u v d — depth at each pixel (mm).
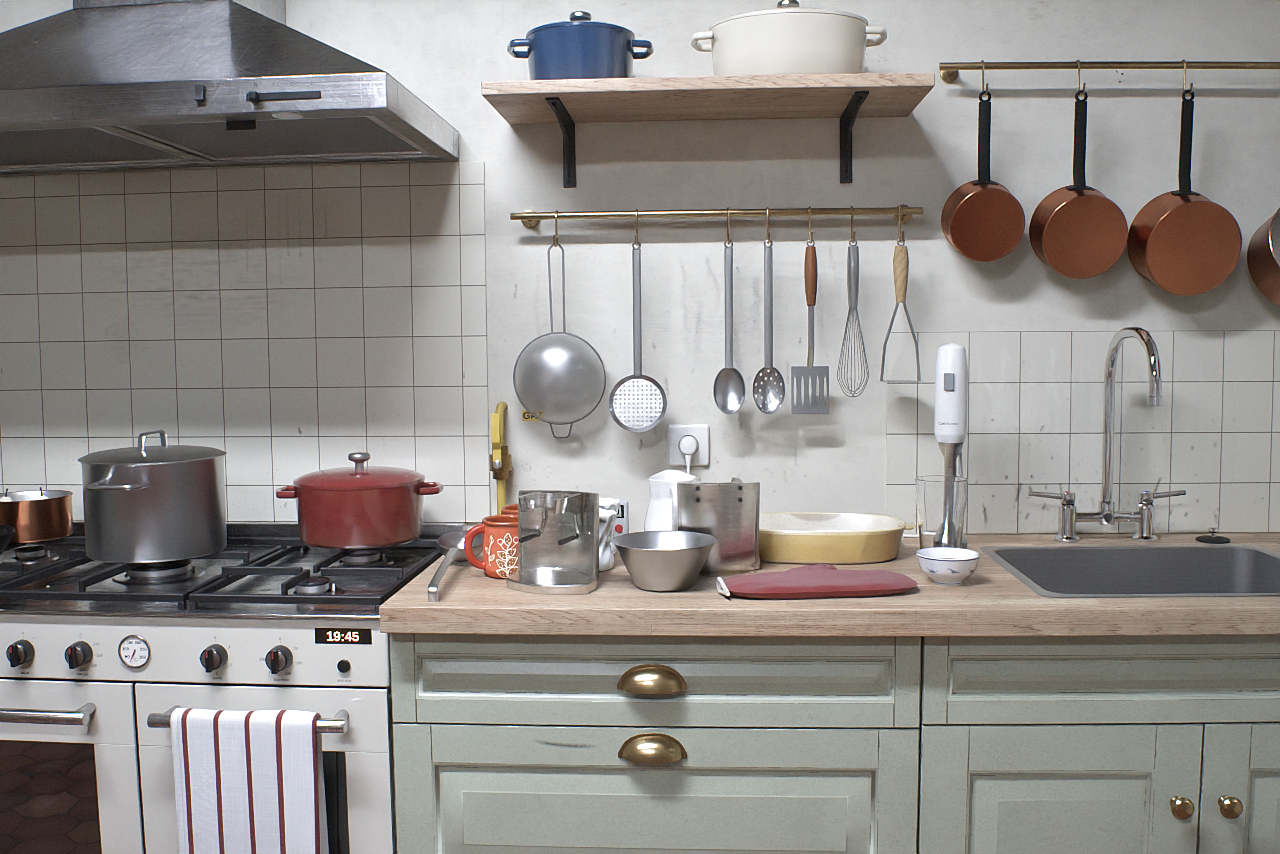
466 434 2228
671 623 1608
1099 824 1633
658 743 1647
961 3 2117
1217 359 2132
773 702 1648
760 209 2115
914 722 1637
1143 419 2149
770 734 1652
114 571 1818
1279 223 2083
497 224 2201
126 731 1724
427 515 2245
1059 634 1575
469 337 2214
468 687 1681
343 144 2042
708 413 2203
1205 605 1575
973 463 2175
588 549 1753
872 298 2168
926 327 2165
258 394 2248
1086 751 1625
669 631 1609
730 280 2109
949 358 1975
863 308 2170
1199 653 1605
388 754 1700
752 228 2172
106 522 1856
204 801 1654
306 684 1704
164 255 2239
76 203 2243
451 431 2229
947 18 2120
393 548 2231
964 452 2175
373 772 1703
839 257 2166
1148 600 1613
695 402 2203
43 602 1763
